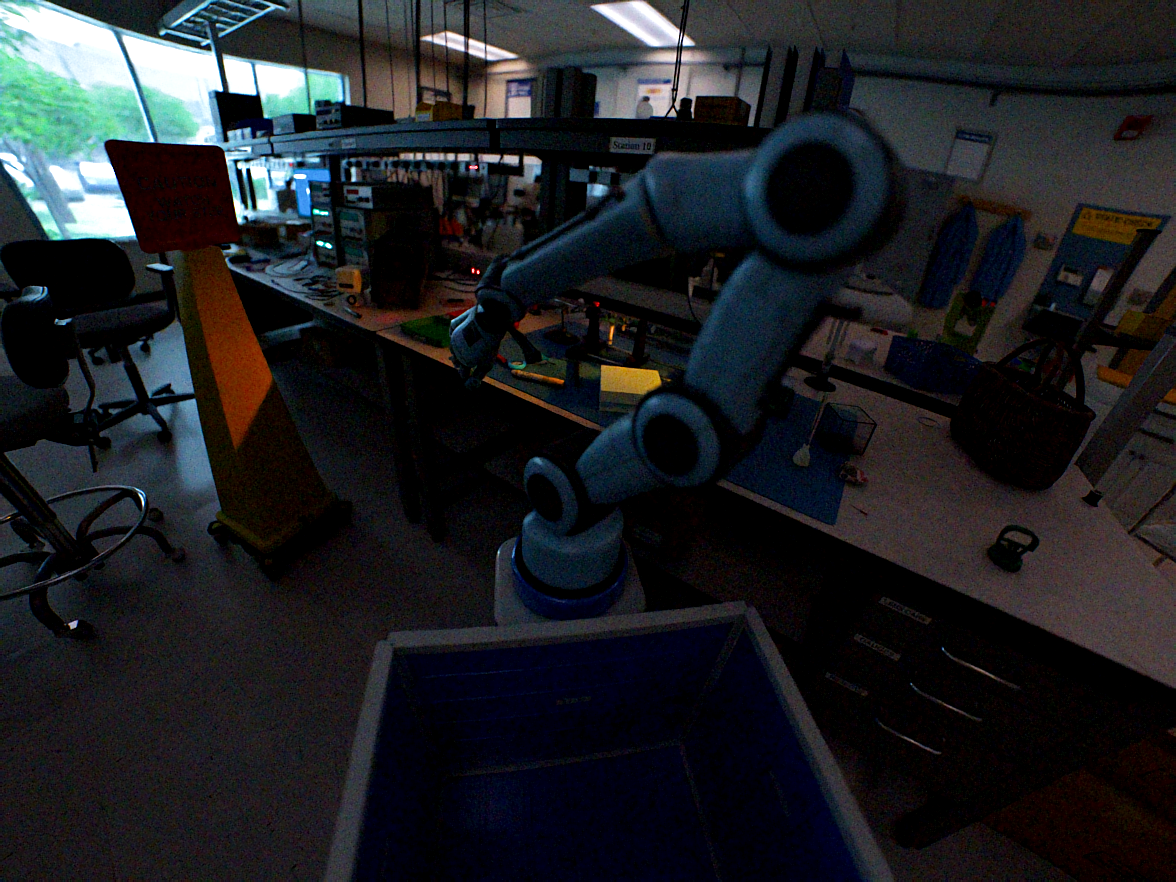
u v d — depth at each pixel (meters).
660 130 0.955
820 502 0.690
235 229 1.041
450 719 0.661
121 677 0.948
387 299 1.303
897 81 3.080
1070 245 2.824
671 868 0.667
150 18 2.895
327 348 2.229
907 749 0.726
